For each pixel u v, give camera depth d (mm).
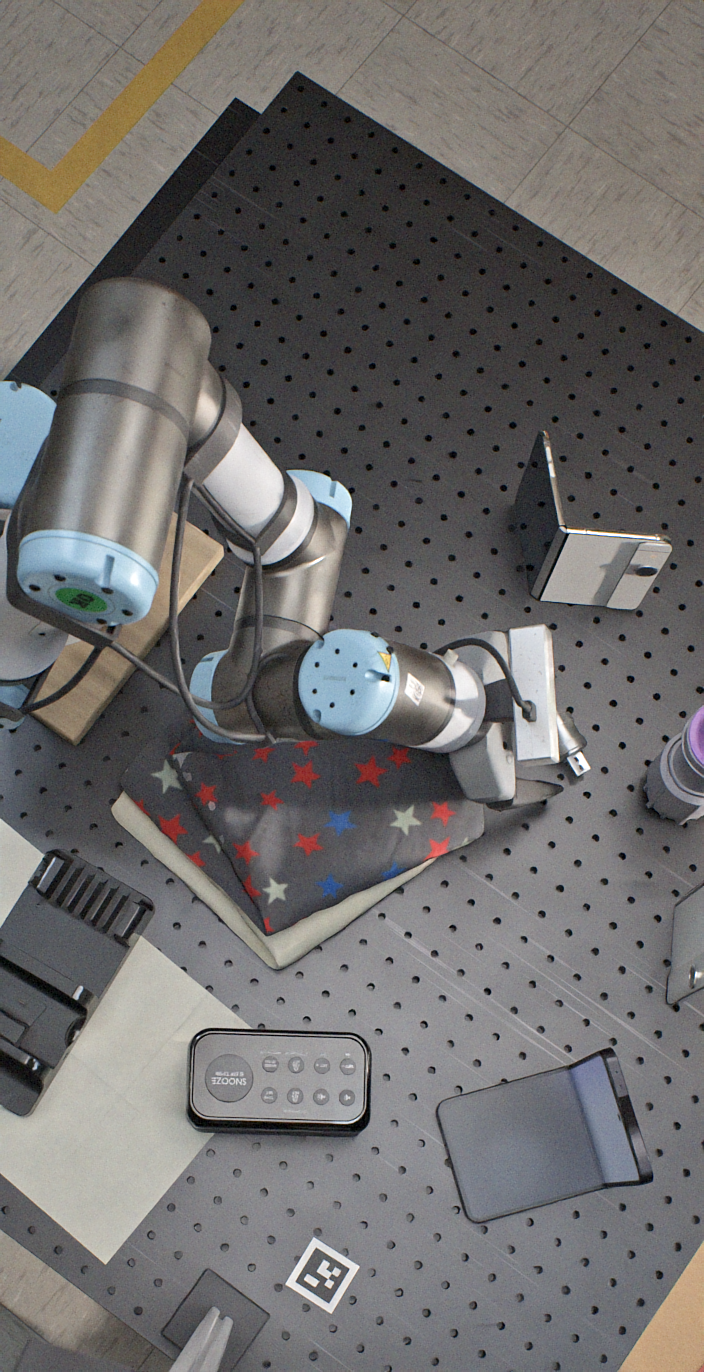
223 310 1224
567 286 1228
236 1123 1033
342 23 2163
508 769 1026
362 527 1192
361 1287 1090
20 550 767
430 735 940
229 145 1253
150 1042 1121
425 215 1239
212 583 1183
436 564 1186
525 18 2165
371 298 1226
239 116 1258
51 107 2140
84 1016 1109
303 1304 1088
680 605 1184
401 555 1187
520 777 1156
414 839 1104
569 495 1196
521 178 2121
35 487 771
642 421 1207
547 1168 1096
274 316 1223
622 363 1216
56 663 1155
